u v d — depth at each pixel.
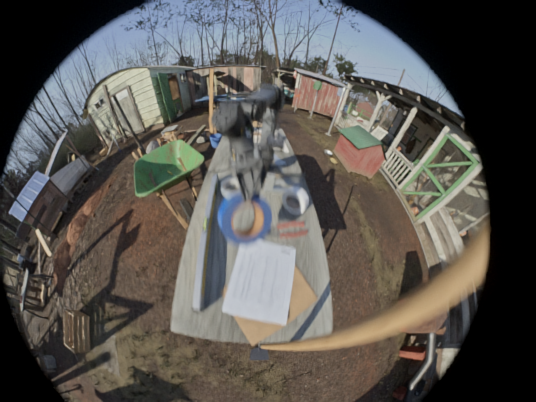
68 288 0.842
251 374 0.713
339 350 0.747
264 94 0.274
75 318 0.541
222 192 0.592
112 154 2.880
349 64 15.721
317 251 0.482
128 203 1.624
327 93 3.718
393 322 0.058
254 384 0.657
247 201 0.284
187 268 0.449
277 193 0.630
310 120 3.910
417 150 1.919
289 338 0.331
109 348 0.638
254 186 0.265
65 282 0.870
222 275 0.441
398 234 1.365
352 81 2.028
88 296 0.884
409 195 1.864
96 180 2.132
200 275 0.389
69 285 0.858
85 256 1.134
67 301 0.729
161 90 2.523
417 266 1.042
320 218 1.482
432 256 0.925
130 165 2.231
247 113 0.243
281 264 0.457
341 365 0.654
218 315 0.374
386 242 1.300
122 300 0.959
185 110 4.473
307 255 0.475
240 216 0.561
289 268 0.449
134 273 1.124
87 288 0.926
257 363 0.769
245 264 0.460
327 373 0.640
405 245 1.257
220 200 0.605
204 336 0.336
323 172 1.979
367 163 1.741
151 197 1.659
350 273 1.134
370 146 1.429
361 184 1.913
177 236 1.355
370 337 0.080
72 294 0.818
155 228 1.404
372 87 1.433
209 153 2.187
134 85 1.824
